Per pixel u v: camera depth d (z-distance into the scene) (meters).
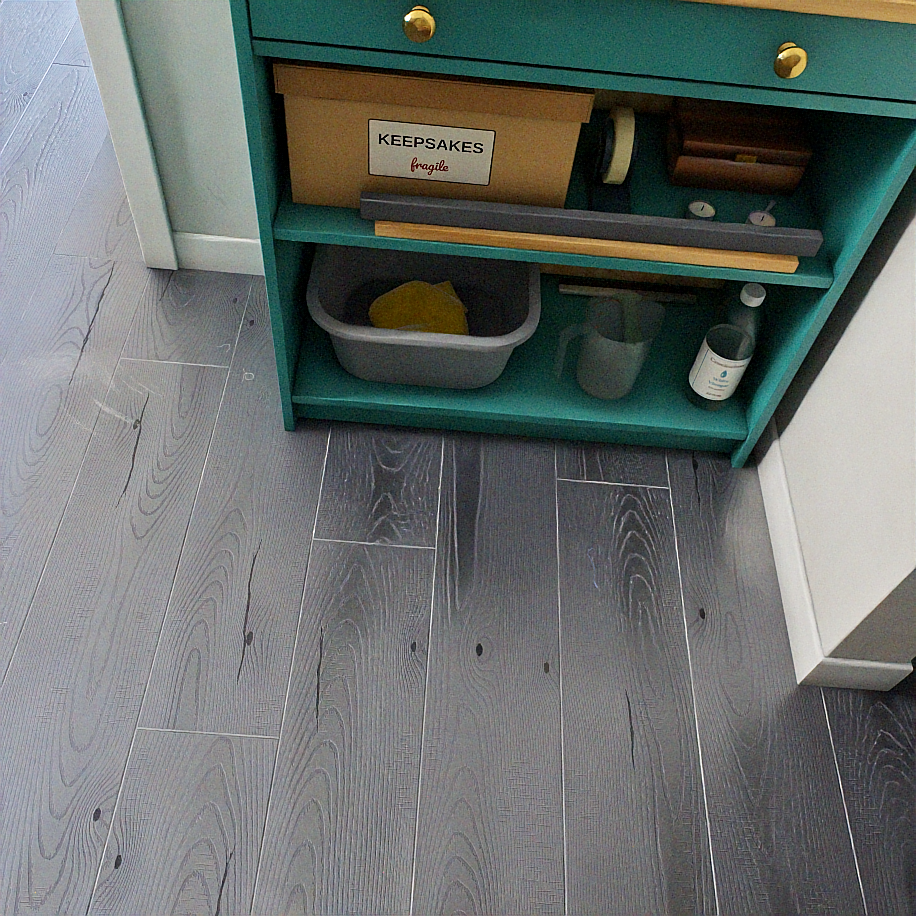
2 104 1.976
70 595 1.312
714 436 1.482
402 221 1.166
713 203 1.274
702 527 1.467
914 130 1.025
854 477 1.211
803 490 1.370
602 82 0.987
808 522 1.344
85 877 1.097
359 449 1.505
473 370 1.428
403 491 1.463
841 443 1.258
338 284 1.520
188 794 1.163
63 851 1.112
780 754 1.254
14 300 1.641
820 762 1.252
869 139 1.133
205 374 1.574
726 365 1.398
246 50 0.972
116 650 1.268
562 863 1.149
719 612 1.378
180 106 1.451
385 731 1.231
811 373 1.376
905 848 1.193
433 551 1.402
